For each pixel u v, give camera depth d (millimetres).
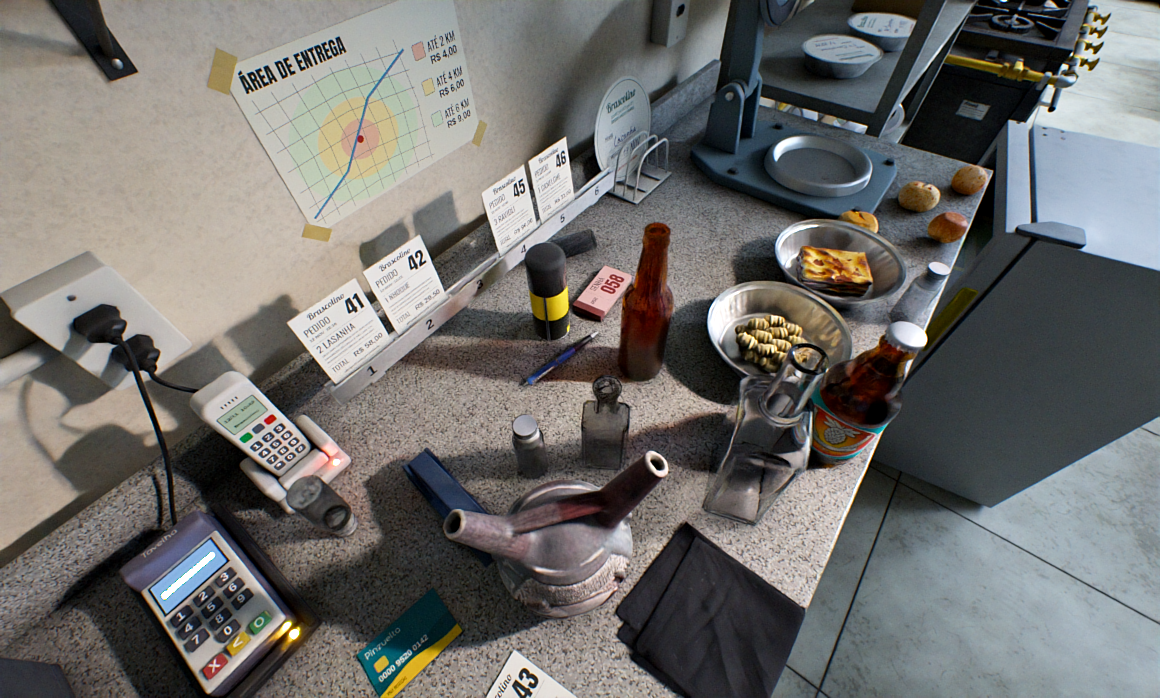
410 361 675
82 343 437
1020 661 1180
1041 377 1047
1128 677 1156
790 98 1109
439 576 498
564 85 859
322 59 524
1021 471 1251
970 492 1393
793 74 1153
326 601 486
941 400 1219
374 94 588
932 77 1617
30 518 510
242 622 439
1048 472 1211
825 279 716
